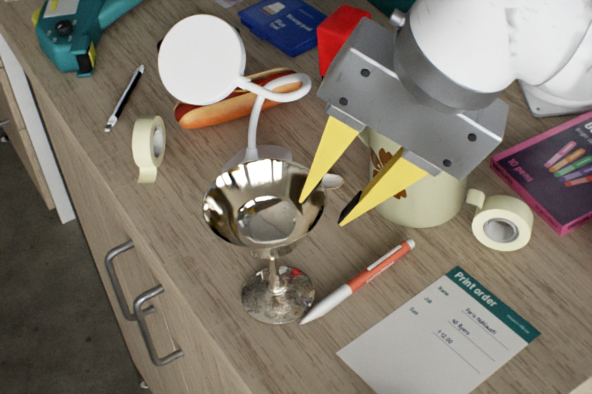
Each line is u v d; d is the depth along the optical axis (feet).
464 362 2.376
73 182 4.256
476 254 2.648
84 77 3.444
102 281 5.183
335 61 1.863
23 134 6.497
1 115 7.427
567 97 1.641
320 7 3.663
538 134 3.007
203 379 3.334
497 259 2.627
